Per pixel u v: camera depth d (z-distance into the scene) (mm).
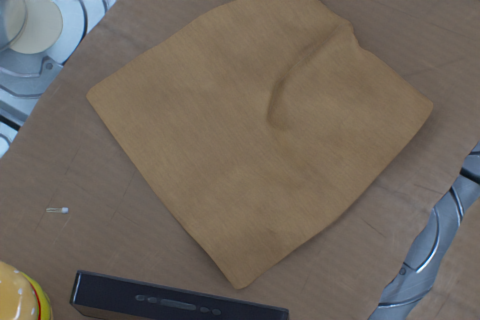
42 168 1034
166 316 927
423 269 1009
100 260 1010
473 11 1054
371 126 1001
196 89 1034
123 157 1034
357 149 1007
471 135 1025
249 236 1000
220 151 1021
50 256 1013
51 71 1072
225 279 1001
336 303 990
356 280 995
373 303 987
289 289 995
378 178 1018
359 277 996
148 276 1005
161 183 1023
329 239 1006
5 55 1076
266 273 1000
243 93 1040
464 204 1020
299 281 997
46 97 1049
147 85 1044
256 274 998
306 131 1007
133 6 1071
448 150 1022
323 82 1004
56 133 1042
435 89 1037
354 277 996
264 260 1000
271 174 1016
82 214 1022
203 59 1051
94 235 1016
